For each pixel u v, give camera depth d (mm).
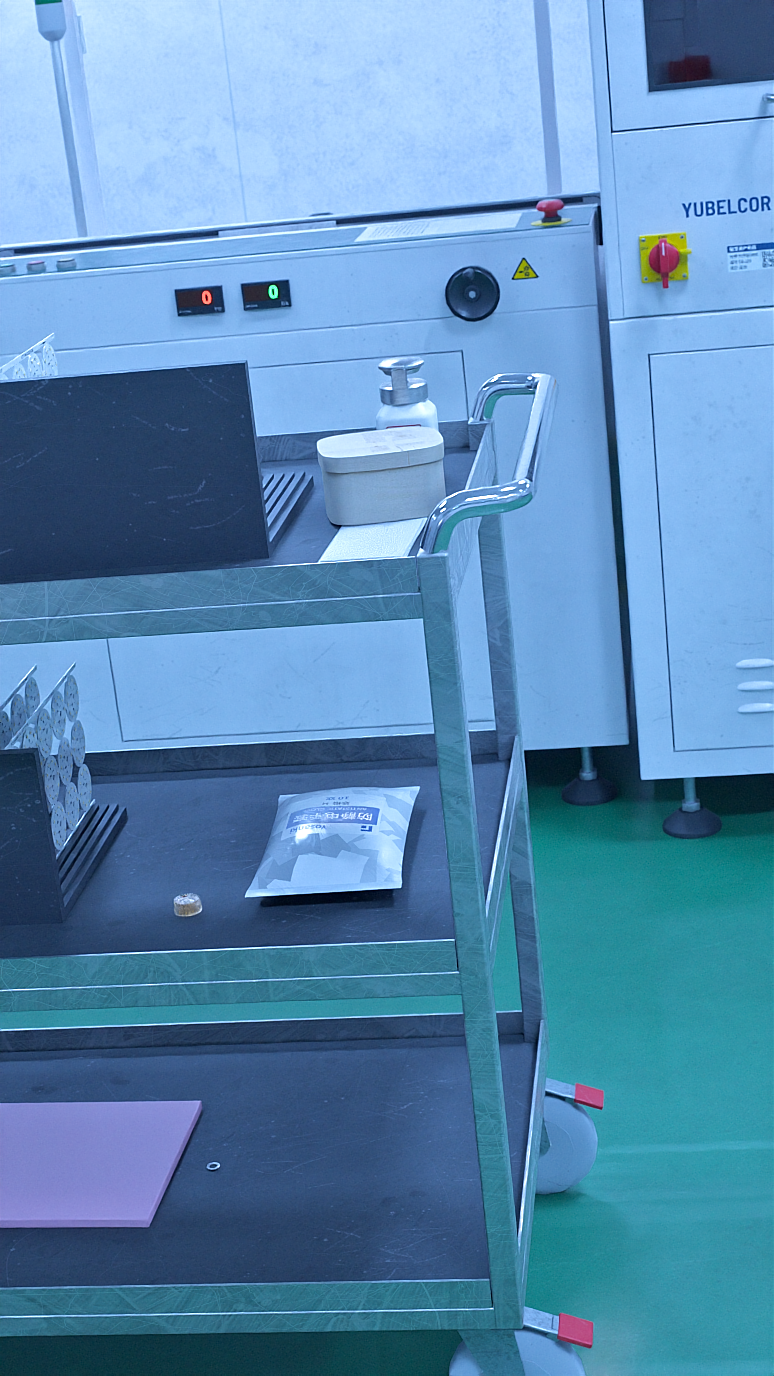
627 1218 2273
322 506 1937
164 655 3338
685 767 3139
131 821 2141
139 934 1883
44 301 3173
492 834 2015
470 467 2023
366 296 3114
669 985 2765
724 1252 2196
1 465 1786
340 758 2239
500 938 2948
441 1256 1938
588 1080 2556
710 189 2861
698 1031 2642
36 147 5896
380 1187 2058
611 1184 2338
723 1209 2270
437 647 1662
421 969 1759
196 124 5824
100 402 1758
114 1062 2354
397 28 5679
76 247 3544
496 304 3061
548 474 3170
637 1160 2378
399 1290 1865
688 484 2998
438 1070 2263
